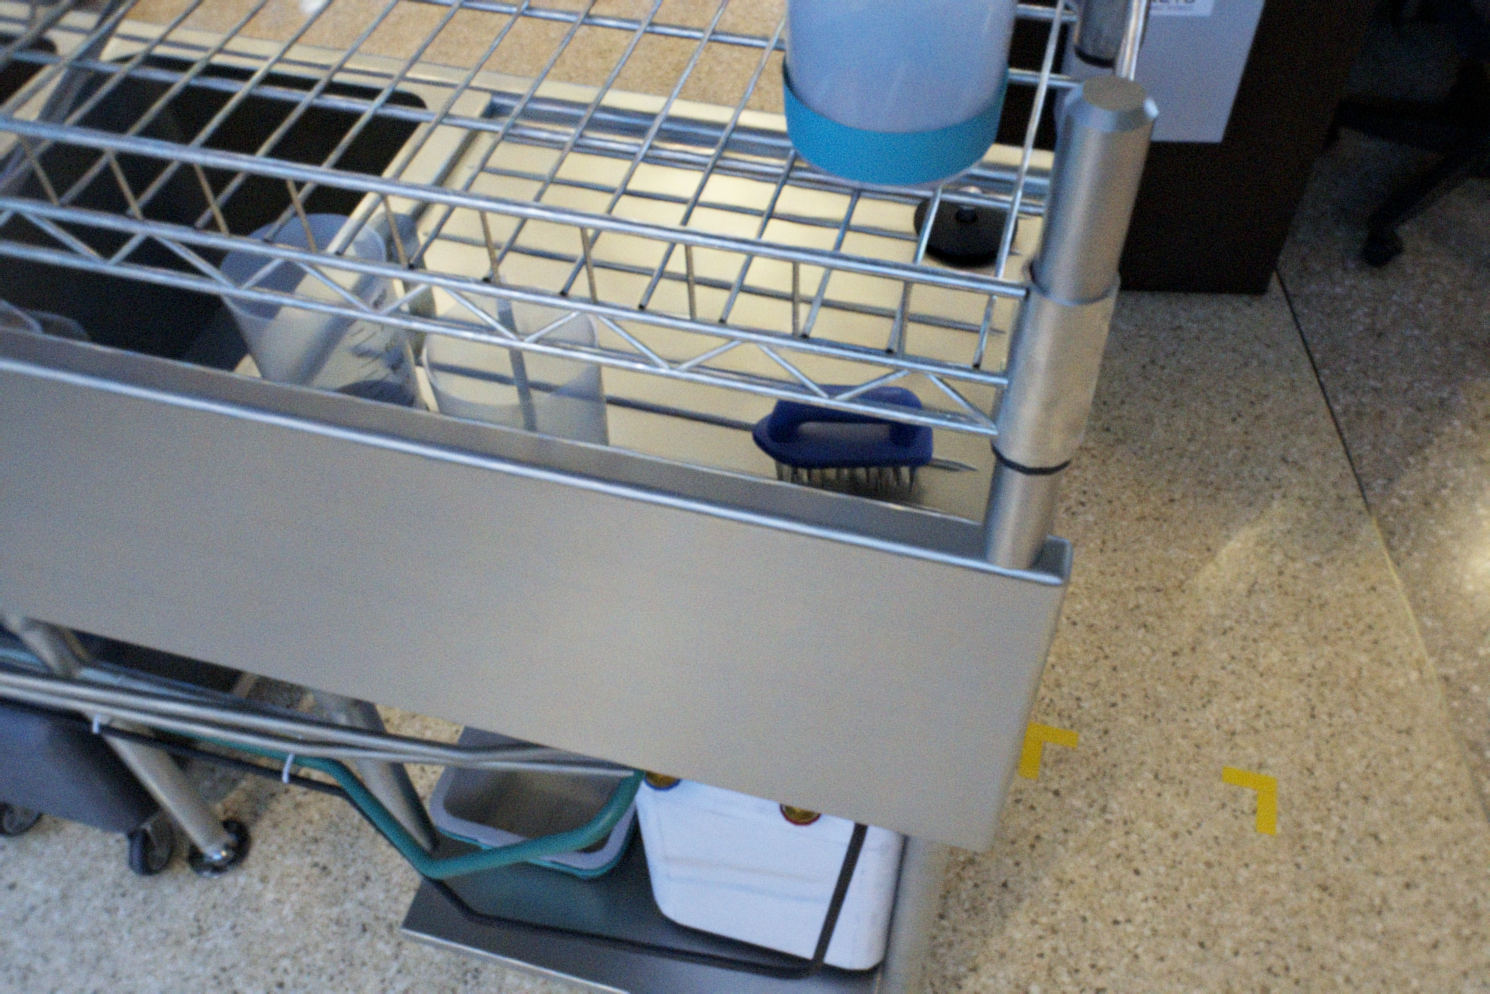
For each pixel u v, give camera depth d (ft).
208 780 5.593
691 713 2.152
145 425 1.931
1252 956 5.019
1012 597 1.670
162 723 3.075
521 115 3.625
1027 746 5.625
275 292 1.641
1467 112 8.111
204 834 5.154
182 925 5.178
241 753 5.676
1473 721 5.666
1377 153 8.355
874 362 1.431
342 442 1.822
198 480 2.012
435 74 3.674
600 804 4.634
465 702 2.359
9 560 2.432
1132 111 1.124
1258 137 6.674
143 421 1.924
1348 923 5.096
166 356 4.278
